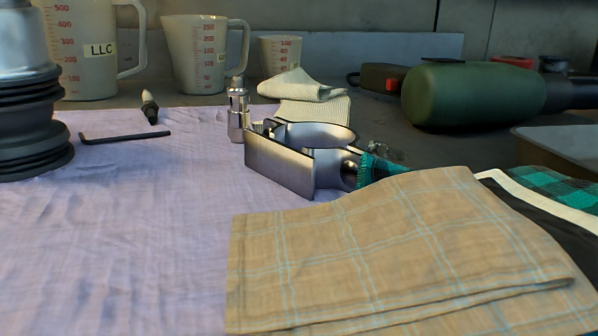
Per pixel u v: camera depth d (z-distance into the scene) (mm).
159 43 639
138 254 239
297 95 541
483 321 185
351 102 569
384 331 184
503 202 255
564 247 220
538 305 191
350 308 194
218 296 210
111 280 218
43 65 322
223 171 347
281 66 597
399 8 726
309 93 536
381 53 730
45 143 327
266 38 590
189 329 189
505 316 187
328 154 313
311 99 539
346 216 258
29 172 320
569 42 832
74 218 272
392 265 212
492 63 463
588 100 503
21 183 314
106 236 255
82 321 192
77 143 392
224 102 547
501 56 737
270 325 189
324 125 369
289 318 191
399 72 523
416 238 224
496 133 468
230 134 403
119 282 217
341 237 240
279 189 320
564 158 319
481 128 483
